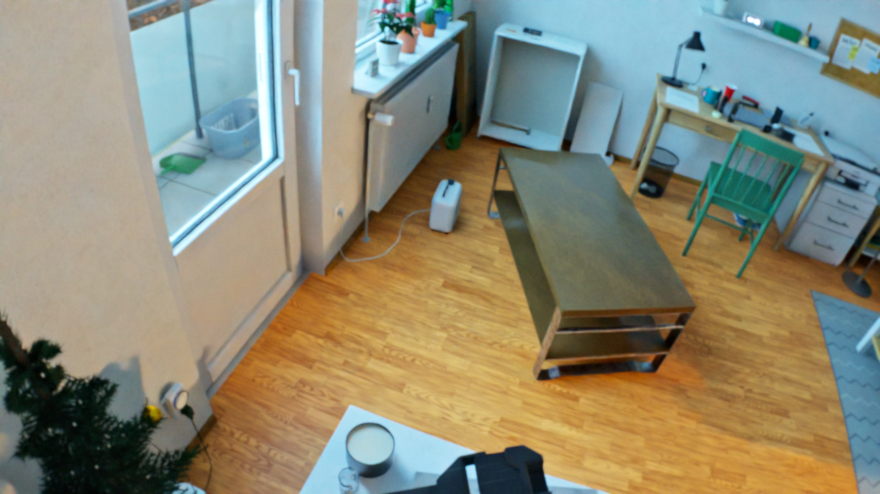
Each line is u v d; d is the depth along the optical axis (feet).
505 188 10.911
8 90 2.426
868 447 6.391
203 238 5.399
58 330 3.304
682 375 7.420
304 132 6.778
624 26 10.735
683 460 6.241
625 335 7.251
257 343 7.037
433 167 11.225
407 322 7.717
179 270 5.129
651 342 7.188
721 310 8.674
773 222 11.353
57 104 2.820
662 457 6.268
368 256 8.757
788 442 6.502
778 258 10.186
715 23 9.958
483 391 6.895
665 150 11.366
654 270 7.022
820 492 5.819
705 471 6.112
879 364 7.857
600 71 11.513
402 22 7.711
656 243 7.534
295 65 6.232
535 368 7.110
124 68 3.627
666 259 7.254
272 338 7.146
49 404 2.208
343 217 7.986
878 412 6.951
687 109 9.436
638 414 6.801
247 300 6.892
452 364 7.201
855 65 9.121
